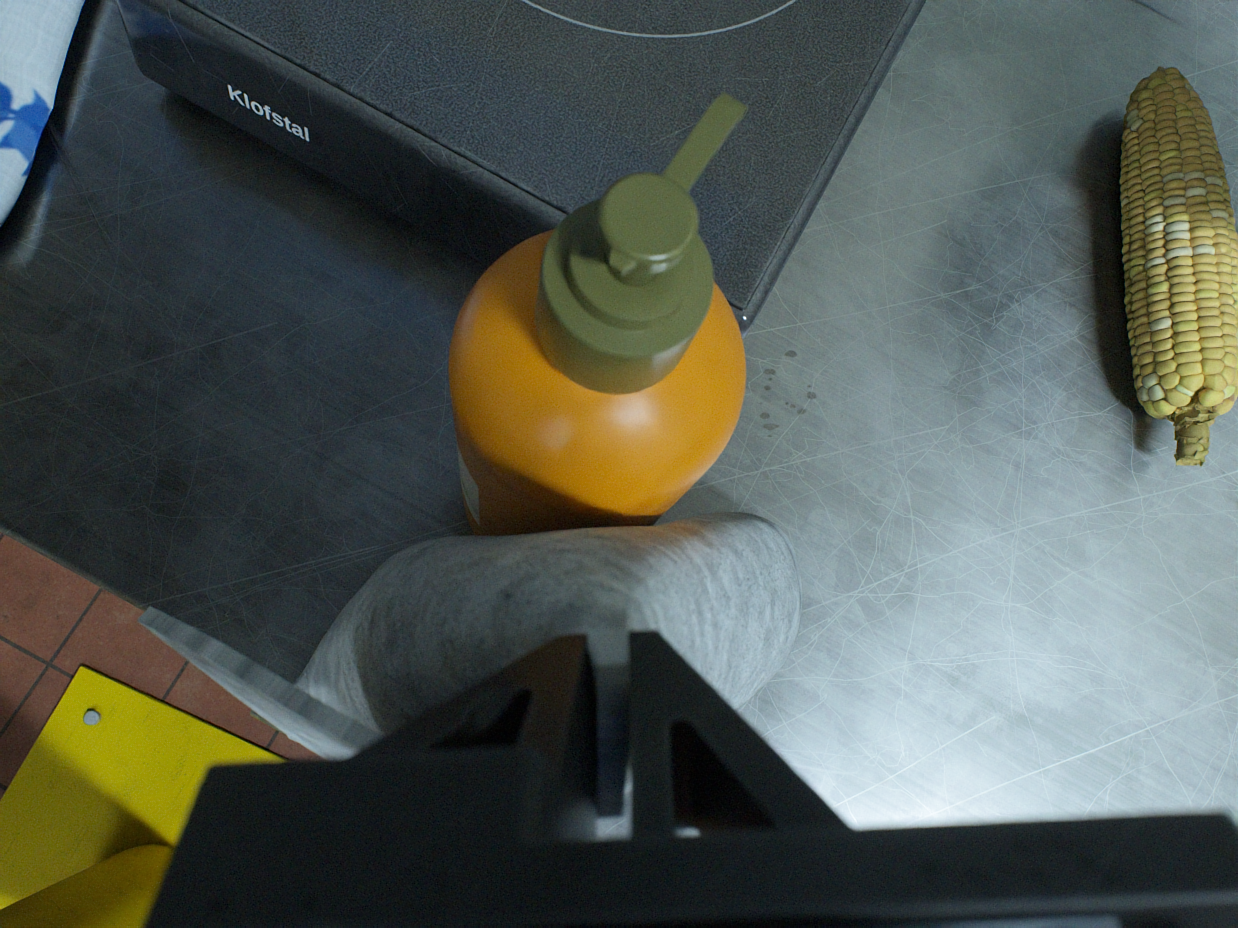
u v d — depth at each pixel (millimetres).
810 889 68
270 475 374
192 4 346
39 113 385
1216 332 389
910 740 381
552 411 212
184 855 75
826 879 69
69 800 1140
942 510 406
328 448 379
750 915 67
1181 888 66
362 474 379
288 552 368
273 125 379
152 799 1151
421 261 402
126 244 388
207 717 1191
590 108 356
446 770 79
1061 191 450
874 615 391
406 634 218
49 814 1133
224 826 77
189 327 383
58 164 392
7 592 1196
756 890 68
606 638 124
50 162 392
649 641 124
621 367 189
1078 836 70
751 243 351
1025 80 462
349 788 79
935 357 422
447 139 345
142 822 1144
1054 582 405
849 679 384
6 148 377
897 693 385
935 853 69
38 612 1195
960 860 69
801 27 376
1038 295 436
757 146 361
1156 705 398
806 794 102
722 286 346
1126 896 66
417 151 352
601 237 167
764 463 401
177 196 395
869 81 379
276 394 382
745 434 403
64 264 383
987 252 438
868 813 373
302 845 75
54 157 393
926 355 422
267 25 347
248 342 385
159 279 386
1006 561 404
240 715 1197
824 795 372
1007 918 67
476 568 194
